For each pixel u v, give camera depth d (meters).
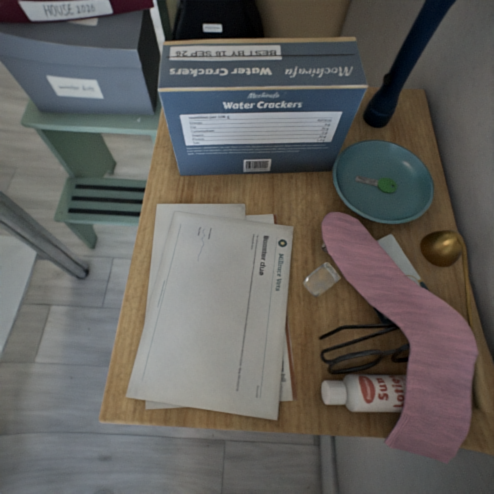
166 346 0.330
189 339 0.333
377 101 0.427
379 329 0.344
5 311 0.884
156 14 1.778
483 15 0.430
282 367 0.326
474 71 0.421
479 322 0.350
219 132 0.352
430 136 0.452
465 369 0.293
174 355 0.326
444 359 0.291
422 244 0.380
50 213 1.276
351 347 0.336
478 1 0.445
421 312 0.319
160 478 0.939
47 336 1.090
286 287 0.357
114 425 0.989
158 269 0.363
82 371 1.048
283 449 0.974
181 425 0.305
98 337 1.092
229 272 0.362
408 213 0.387
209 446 0.973
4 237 0.972
